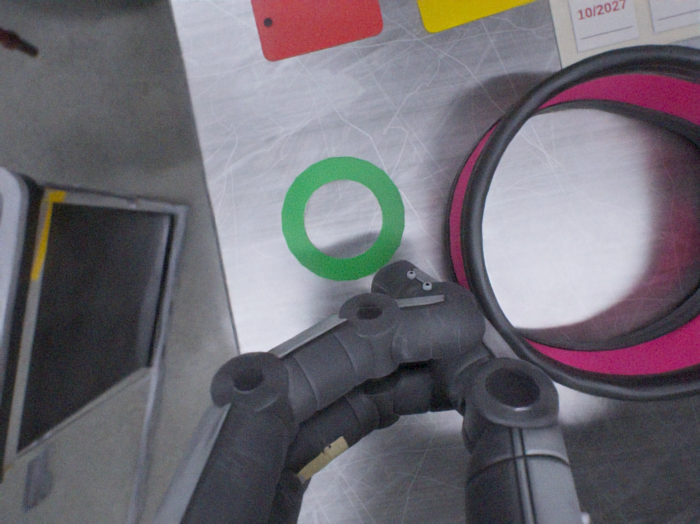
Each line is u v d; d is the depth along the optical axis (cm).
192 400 108.8
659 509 19.8
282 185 19.2
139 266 89.4
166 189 104.9
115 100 103.7
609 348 18.1
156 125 103.8
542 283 19.2
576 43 18.2
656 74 14.5
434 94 18.7
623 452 19.6
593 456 19.7
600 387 14.4
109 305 80.6
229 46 18.9
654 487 19.7
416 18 18.5
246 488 8.4
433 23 18.3
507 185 18.9
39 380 64.7
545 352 16.7
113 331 83.9
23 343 58.8
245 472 8.6
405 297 13.9
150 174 104.8
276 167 19.2
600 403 19.5
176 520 7.9
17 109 104.7
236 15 18.7
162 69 102.7
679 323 18.0
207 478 8.4
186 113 103.3
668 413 19.4
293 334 19.7
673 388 14.3
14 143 105.3
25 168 105.7
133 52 102.7
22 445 63.7
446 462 20.0
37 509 112.5
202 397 108.6
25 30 103.2
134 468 110.7
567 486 9.0
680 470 19.6
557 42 18.3
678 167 18.6
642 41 18.2
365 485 20.2
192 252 105.9
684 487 19.7
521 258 19.1
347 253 19.4
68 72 103.6
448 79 18.6
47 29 103.0
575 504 8.8
